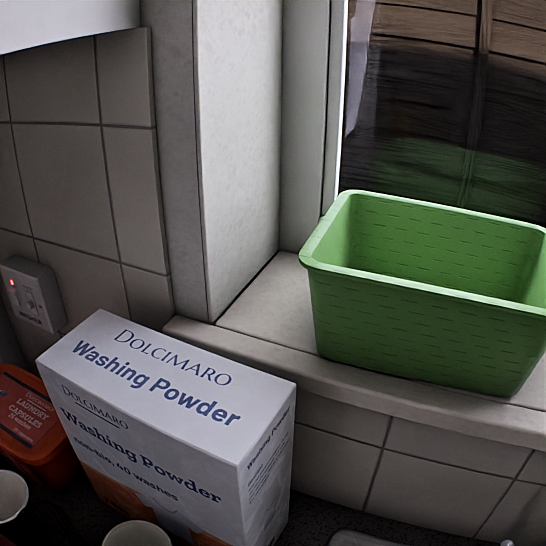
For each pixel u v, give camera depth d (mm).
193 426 347
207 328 474
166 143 394
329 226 428
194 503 388
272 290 533
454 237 475
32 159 465
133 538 434
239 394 378
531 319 325
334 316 396
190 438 336
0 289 637
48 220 502
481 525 469
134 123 387
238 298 520
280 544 497
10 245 565
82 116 407
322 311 397
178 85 361
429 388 402
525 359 349
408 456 454
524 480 409
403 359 398
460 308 345
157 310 494
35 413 526
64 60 382
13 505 479
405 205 481
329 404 460
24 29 241
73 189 459
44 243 526
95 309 544
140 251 461
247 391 381
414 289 343
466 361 374
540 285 407
